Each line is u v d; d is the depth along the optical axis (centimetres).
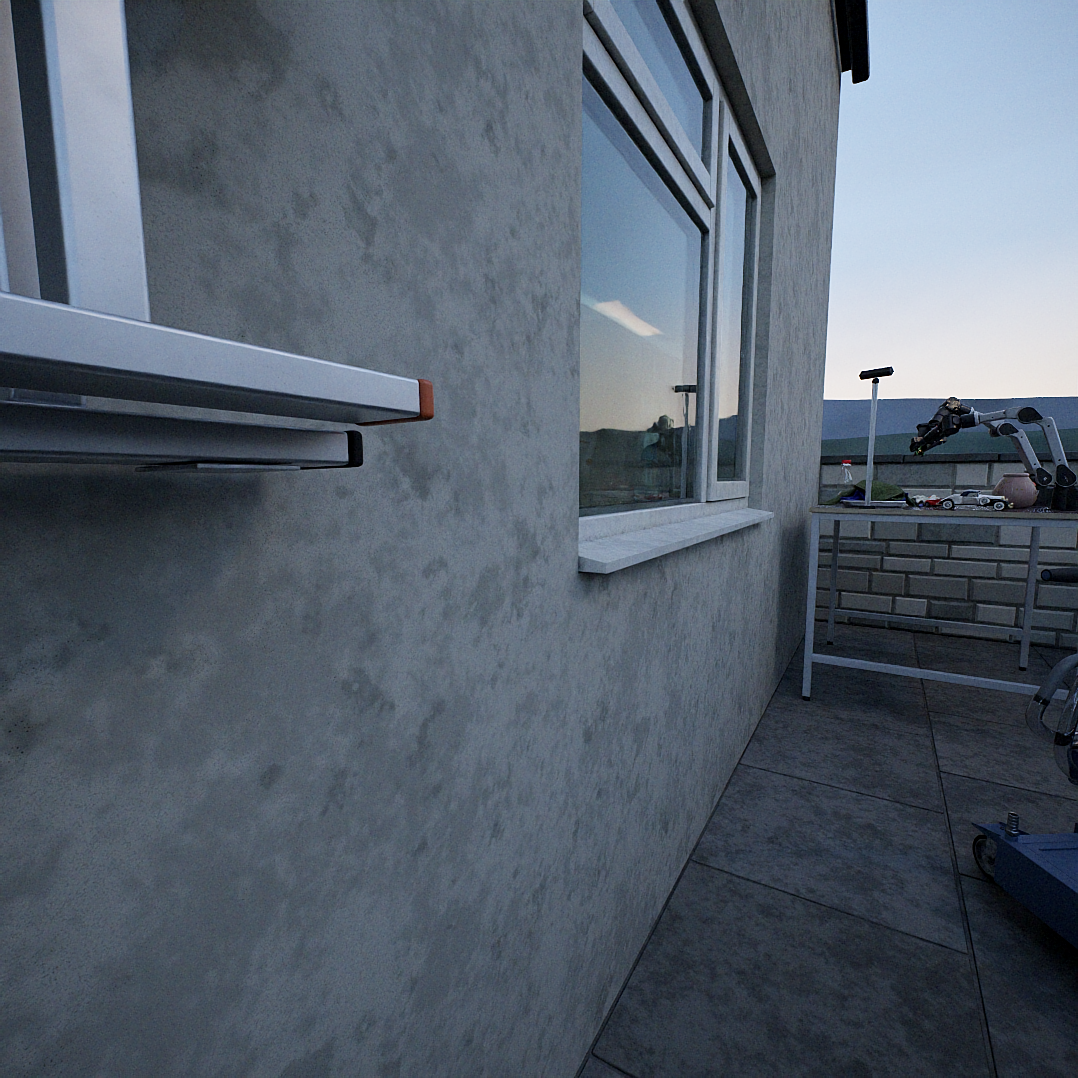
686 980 114.2
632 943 117.0
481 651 65.9
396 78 50.1
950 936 125.3
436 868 61.2
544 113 70.7
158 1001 37.4
